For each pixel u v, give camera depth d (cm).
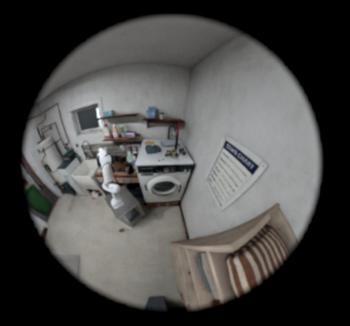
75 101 68.3
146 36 20.1
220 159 58.8
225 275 9.1
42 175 58.1
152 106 106.2
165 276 60.8
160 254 93.1
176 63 70.5
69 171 100.7
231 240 13.3
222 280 7.8
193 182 110.0
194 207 103.8
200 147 90.6
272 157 22.0
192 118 105.3
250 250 10.0
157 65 73.2
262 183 26.8
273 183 21.0
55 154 83.0
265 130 23.9
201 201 87.1
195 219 97.9
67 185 113.5
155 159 96.0
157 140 141.1
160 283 49.3
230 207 46.3
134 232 118.2
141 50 39.2
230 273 7.9
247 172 35.7
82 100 73.6
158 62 69.0
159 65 73.6
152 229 129.2
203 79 63.8
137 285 39.8
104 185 75.8
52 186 85.7
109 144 138.5
